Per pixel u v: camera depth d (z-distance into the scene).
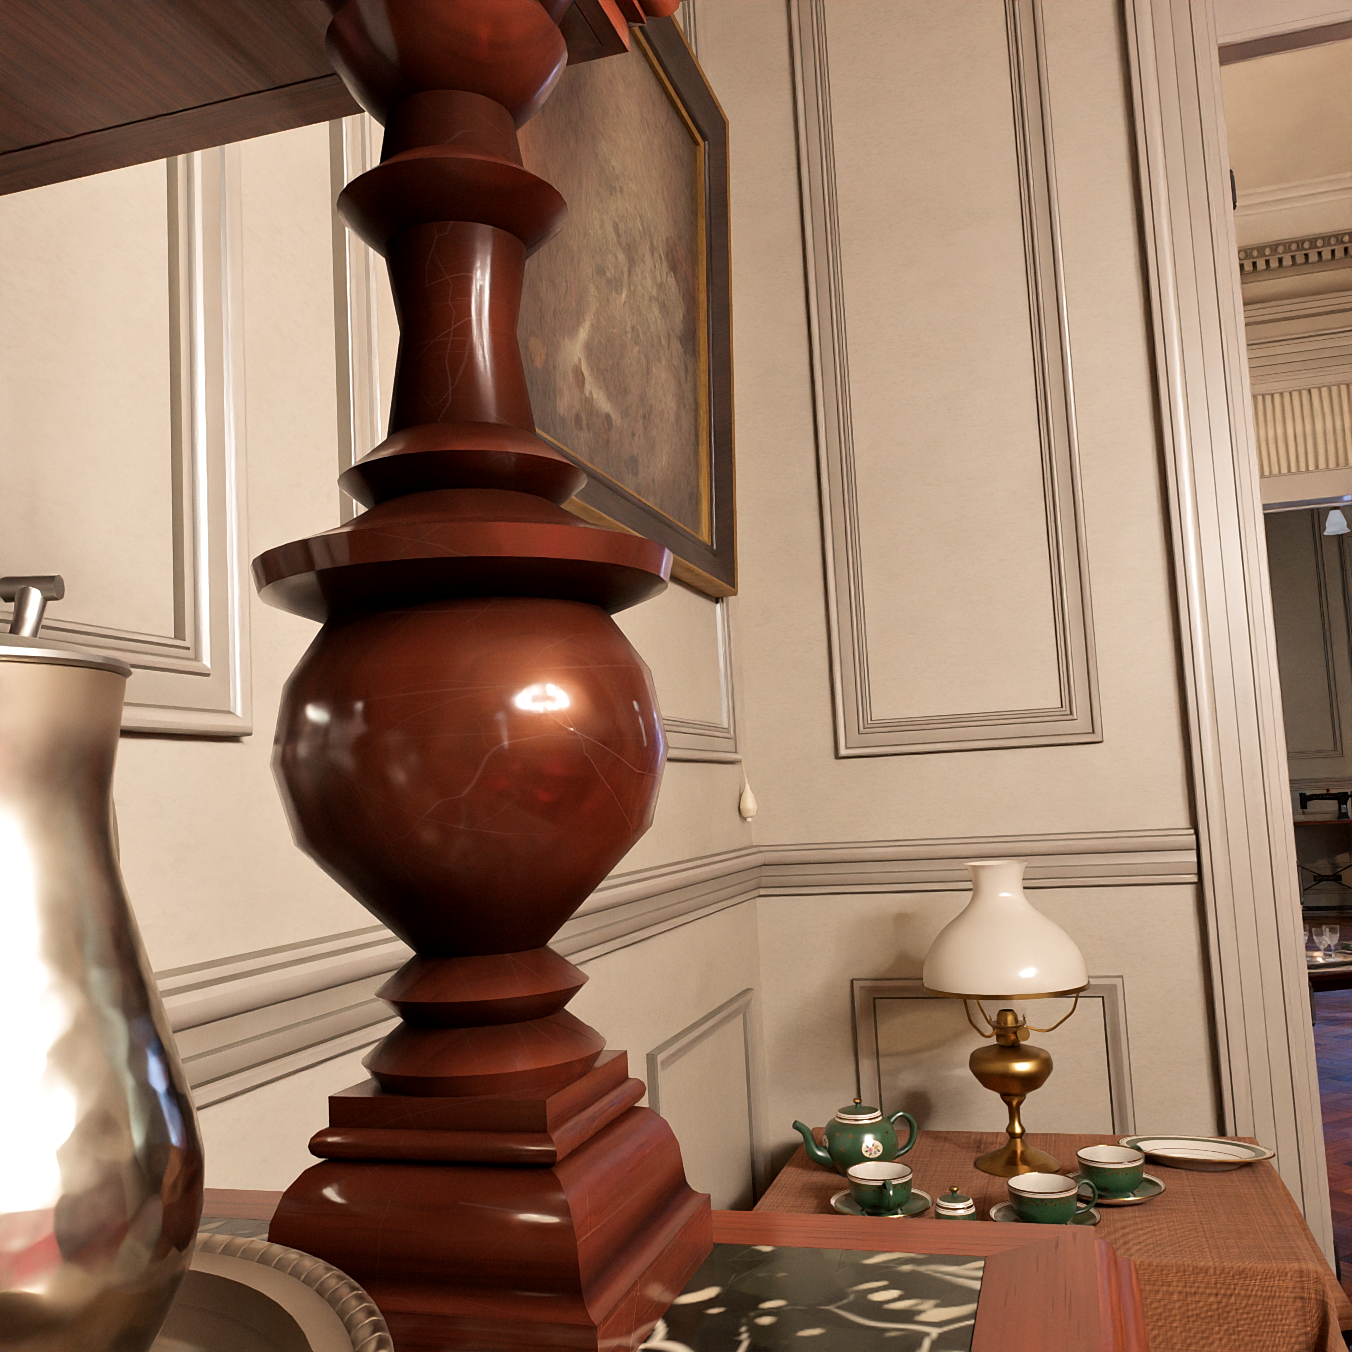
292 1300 0.273
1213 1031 2.165
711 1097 2.028
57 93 0.435
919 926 2.320
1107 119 2.329
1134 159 2.310
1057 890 2.255
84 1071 0.221
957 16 2.424
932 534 2.365
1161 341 2.243
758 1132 2.247
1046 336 2.324
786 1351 0.311
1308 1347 1.512
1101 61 2.340
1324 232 6.322
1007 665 2.309
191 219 0.915
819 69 2.485
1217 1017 2.137
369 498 0.359
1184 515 2.207
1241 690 2.177
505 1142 0.318
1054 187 2.330
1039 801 2.275
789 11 2.523
